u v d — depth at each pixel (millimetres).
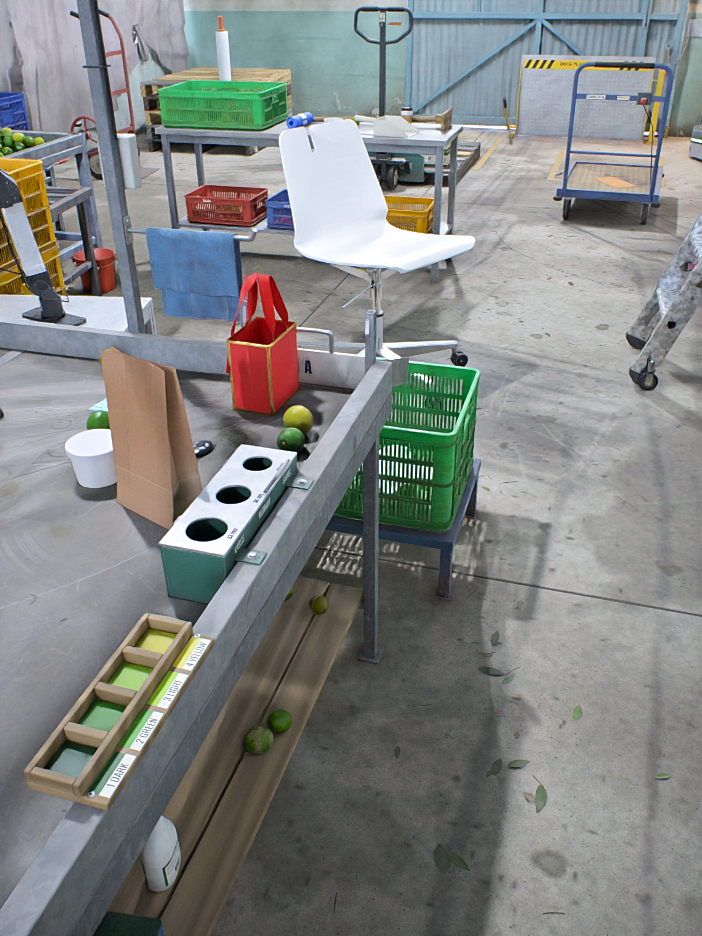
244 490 1391
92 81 1725
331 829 1745
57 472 1602
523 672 2118
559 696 2048
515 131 8120
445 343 3591
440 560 2299
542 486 2850
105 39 7636
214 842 1496
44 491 1545
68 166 7320
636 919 1574
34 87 6896
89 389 1907
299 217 3243
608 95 5090
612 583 2410
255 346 1708
